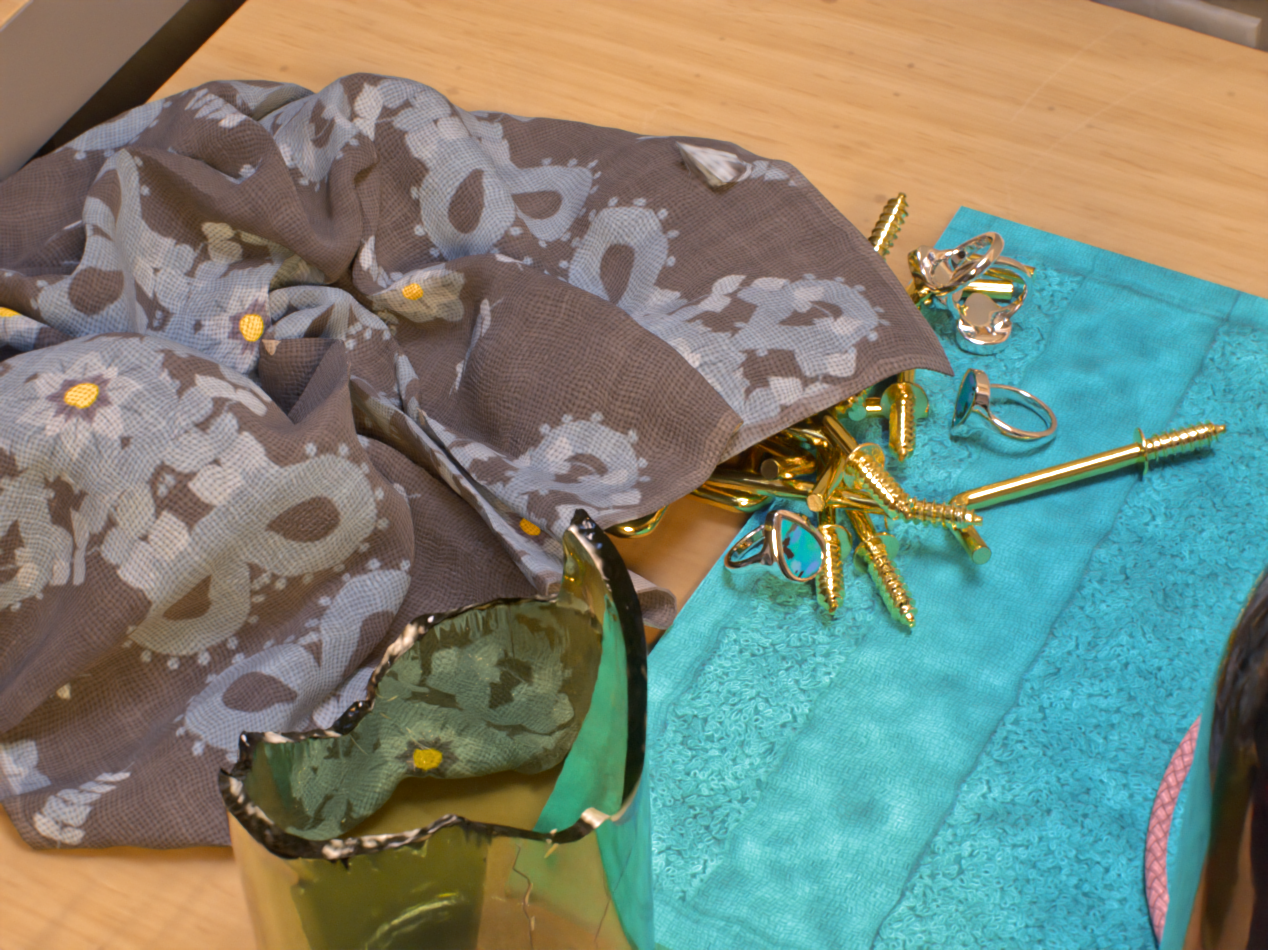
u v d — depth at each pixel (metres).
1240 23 0.856
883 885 0.636
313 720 0.672
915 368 0.709
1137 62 0.834
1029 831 0.645
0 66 0.831
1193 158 0.804
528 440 0.705
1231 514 0.707
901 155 0.807
